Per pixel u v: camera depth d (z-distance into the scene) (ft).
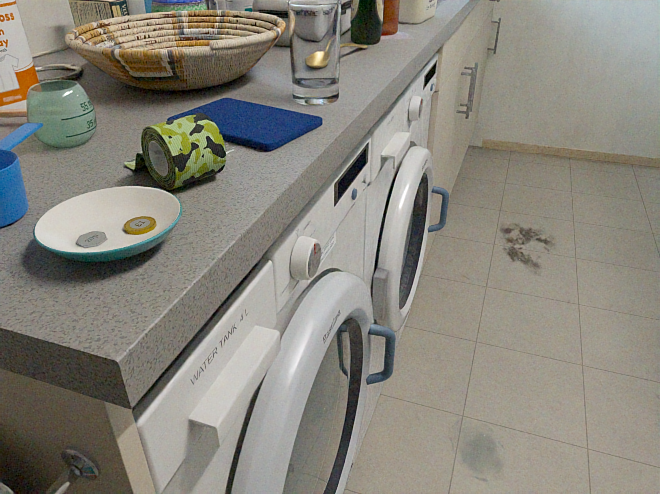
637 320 5.612
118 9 2.832
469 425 4.475
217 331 1.468
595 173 8.785
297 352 1.969
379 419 4.534
